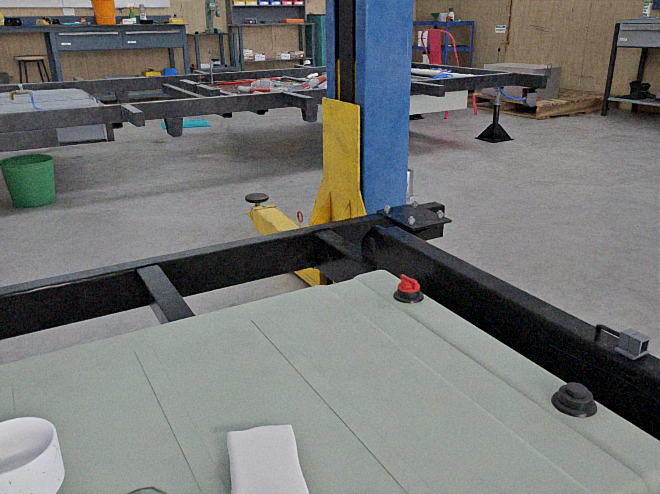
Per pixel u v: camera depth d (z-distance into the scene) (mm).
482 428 694
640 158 4320
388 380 784
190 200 3517
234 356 842
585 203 3350
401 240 1186
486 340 875
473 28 7955
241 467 599
